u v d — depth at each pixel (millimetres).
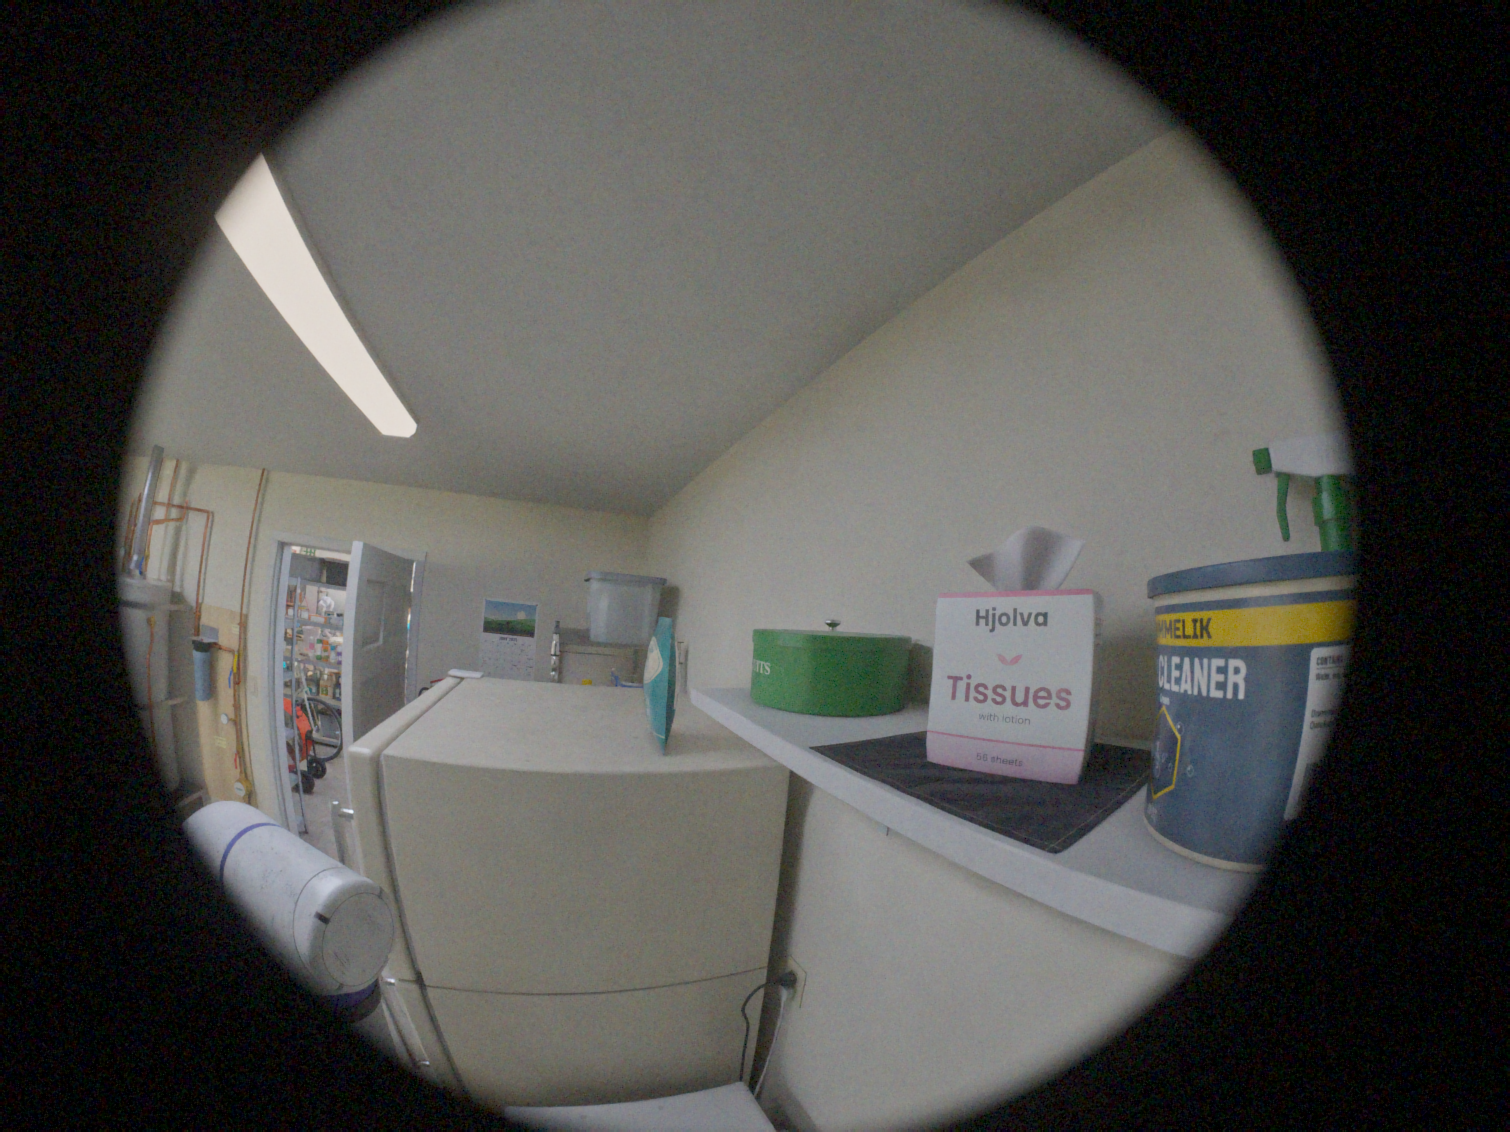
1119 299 305
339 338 595
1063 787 201
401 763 479
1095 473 347
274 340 606
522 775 548
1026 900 314
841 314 679
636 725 884
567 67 252
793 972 626
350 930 184
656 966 562
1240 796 80
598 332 765
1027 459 427
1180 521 262
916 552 585
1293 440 139
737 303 675
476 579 2066
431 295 602
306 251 386
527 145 347
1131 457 310
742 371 899
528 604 2156
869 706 445
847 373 789
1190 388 247
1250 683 88
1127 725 282
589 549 2316
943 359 558
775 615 949
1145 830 128
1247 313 179
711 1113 406
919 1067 310
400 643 1745
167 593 1090
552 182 411
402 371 850
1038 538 285
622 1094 459
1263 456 164
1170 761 121
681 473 1632
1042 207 370
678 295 659
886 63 242
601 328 753
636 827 598
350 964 166
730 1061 563
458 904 466
